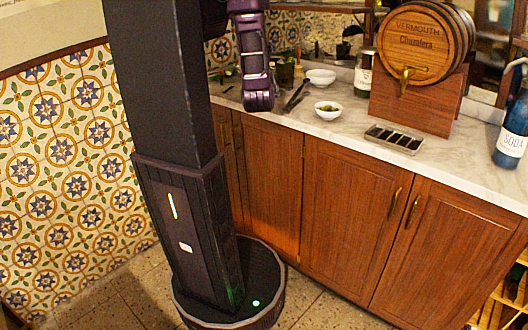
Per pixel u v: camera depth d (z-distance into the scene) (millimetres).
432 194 769
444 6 709
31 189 1067
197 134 676
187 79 601
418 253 886
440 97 803
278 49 1531
